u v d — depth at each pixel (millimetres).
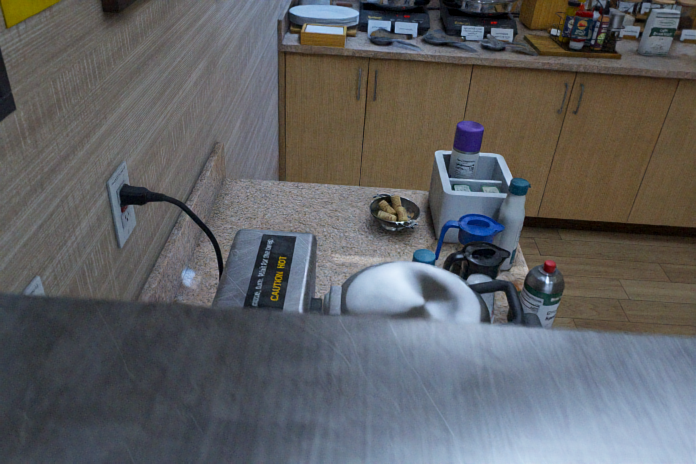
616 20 2614
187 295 1175
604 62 2635
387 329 246
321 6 2859
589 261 2957
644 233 3194
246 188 1535
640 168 2889
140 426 200
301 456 194
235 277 798
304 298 773
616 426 212
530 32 2985
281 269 817
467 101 2728
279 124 2818
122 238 916
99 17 795
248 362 227
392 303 818
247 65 1904
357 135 2838
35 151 655
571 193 2976
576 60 2635
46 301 248
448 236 1368
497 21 2830
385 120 2791
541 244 3058
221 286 782
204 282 1211
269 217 1427
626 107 2722
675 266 2965
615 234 3180
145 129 1001
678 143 2811
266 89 2351
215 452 193
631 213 3029
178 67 1164
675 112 2728
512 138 2822
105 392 211
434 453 198
